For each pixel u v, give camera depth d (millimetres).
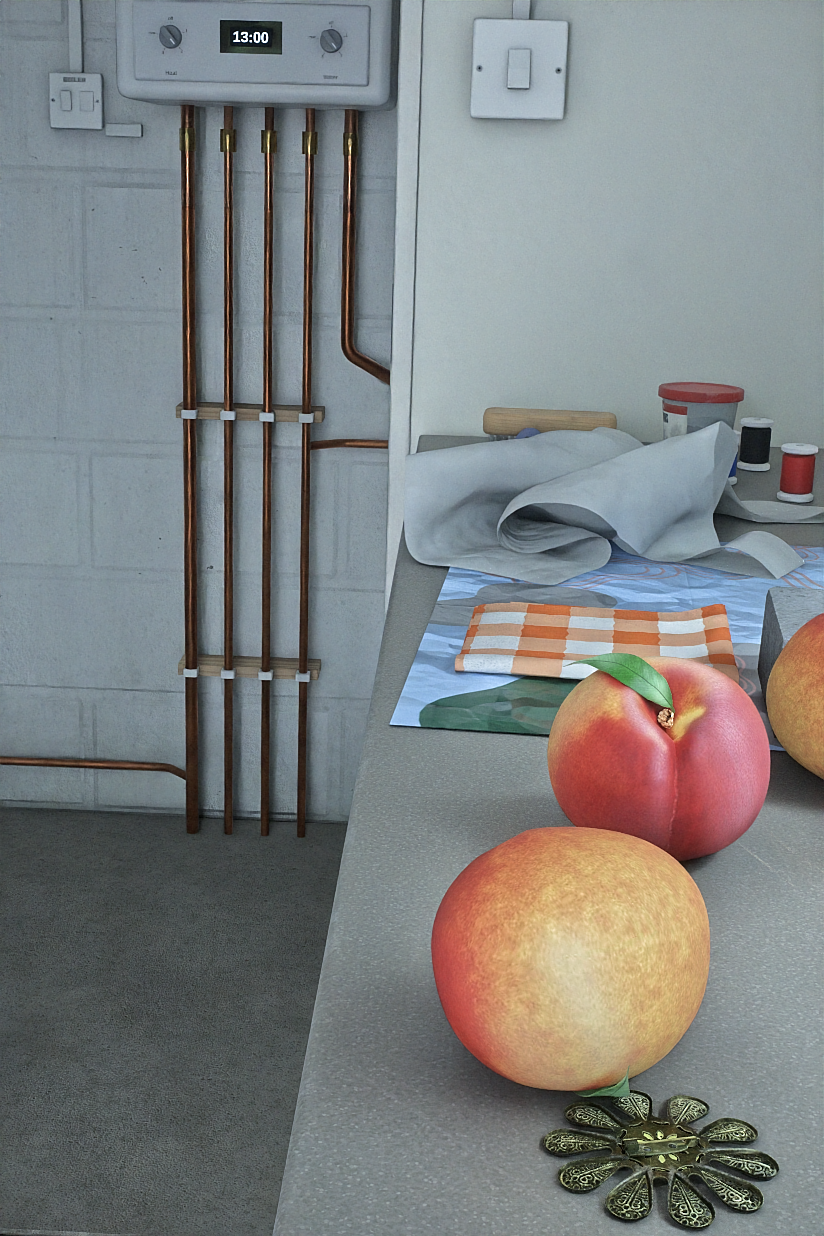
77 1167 1911
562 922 415
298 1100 438
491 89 1469
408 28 1479
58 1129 1984
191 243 2592
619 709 568
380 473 2763
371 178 2637
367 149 2622
